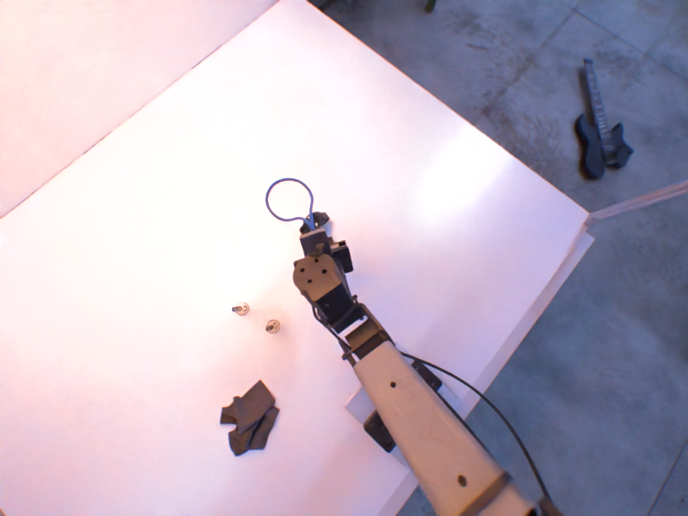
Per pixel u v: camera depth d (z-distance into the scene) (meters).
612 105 1.528
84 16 0.480
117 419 0.518
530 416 1.175
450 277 0.590
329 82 0.691
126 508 0.488
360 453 0.514
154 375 0.536
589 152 1.411
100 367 0.537
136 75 0.606
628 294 1.298
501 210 0.625
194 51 0.667
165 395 0.528
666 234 1.368
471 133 0.668
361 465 0.509
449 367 0.550
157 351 0.545
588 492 1.118
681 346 1.251
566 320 1.266
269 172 0.634
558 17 1.657
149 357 0.543
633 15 1.673
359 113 0.673
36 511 0.484
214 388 0.533
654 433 1.170
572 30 1.638
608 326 1.264
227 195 0.620
